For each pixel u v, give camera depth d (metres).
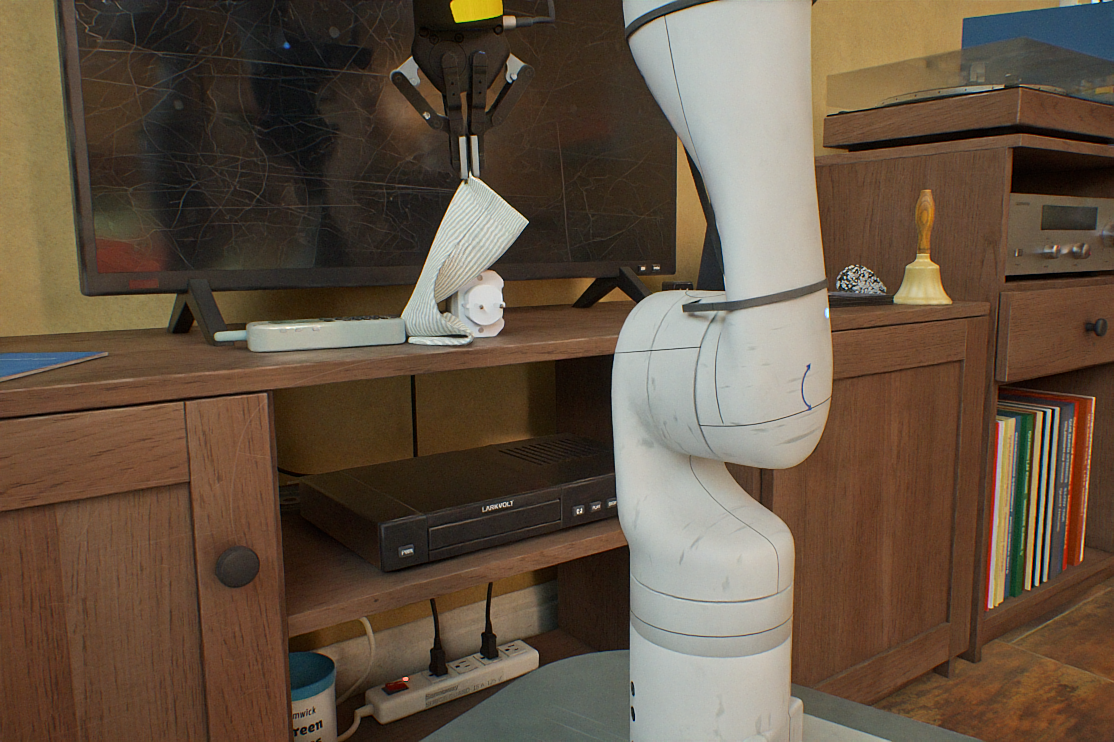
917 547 1.213
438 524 0.792
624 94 1.117
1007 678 1.332
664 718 0.470
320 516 0.880
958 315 1.196
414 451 1.222
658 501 0.471
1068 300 1.388
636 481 0.472
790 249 0.416
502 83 1.008
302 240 0.889
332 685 0.888
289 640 1.191
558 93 1.056
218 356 0.701
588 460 0.981
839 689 1.125
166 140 0.803
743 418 0.420
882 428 1.129
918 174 1.377
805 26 0.406
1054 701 1.264
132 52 0.779
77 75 0.756
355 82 0.904
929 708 1.249
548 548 0.840
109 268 0.787
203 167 0.825
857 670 1.145
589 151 1.094
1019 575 1.471
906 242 1.404
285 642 0.691
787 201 0.412
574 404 1.278
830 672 1.120
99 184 0.775
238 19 0.829
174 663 0.627
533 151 1.044
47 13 0.946
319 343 0.739
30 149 0.950
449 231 0.780
